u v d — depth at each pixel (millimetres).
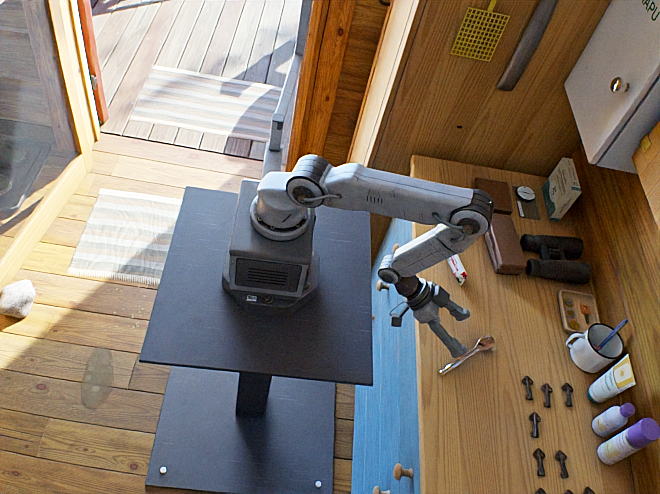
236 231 1095
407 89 1464
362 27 1970
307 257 1085
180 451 1808
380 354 1642
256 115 2884
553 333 1289
